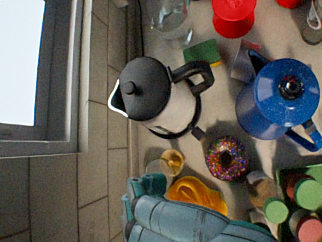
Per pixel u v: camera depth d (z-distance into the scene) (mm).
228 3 432
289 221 367
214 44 488
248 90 360
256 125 366
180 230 120
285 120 275
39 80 385
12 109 331
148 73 338
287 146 421
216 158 440
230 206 454
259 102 295
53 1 430
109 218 418
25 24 365
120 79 364
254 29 482
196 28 546
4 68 320
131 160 522
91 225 360
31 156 262
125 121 530
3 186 214
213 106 501
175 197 464
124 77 359
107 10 488
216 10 446
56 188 293
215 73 510
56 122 389
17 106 341
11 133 292
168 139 538
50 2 421
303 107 260
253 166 445
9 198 219
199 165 496
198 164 498
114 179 454
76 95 396
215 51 485
